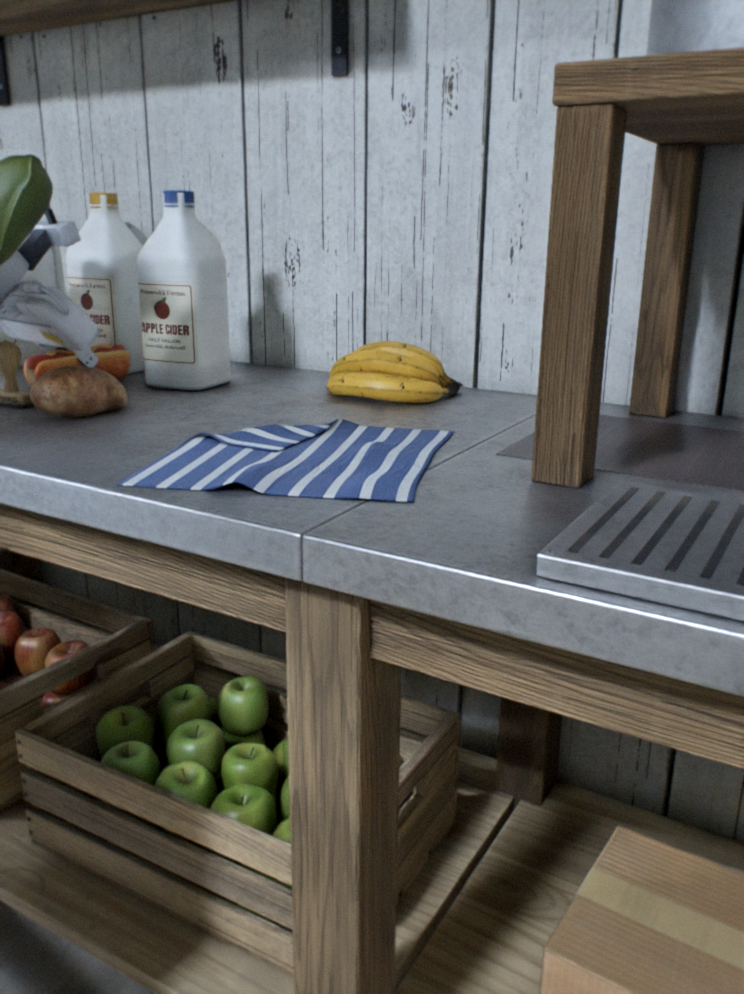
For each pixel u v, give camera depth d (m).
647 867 0.844
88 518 0.717
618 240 1.016
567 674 0.566
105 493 0.698
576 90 0.631
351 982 0.733
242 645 1.519
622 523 0.584
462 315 1.144
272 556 0.621
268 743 1.270
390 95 1.117
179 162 1.319
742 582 0.487
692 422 0.966
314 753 0.685
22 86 1.454
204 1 1.201
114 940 0.948
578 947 0.750
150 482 0.713
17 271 1.006
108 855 1.008
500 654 0.589
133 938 0.951
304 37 1.160
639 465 0.784
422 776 1.009
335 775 0.680
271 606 0.689
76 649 1.282
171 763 1.066
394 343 1.086
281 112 1.208
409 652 0.629
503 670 0.591
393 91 1.113
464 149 1.085
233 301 1.334
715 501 0.632
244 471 0.713
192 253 1.061
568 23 0.986
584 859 1.078
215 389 1.126
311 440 0.861
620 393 1.061
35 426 0.910
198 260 1.067
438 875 1.049
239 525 0.630
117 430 0.897
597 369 0.701
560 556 0.524
